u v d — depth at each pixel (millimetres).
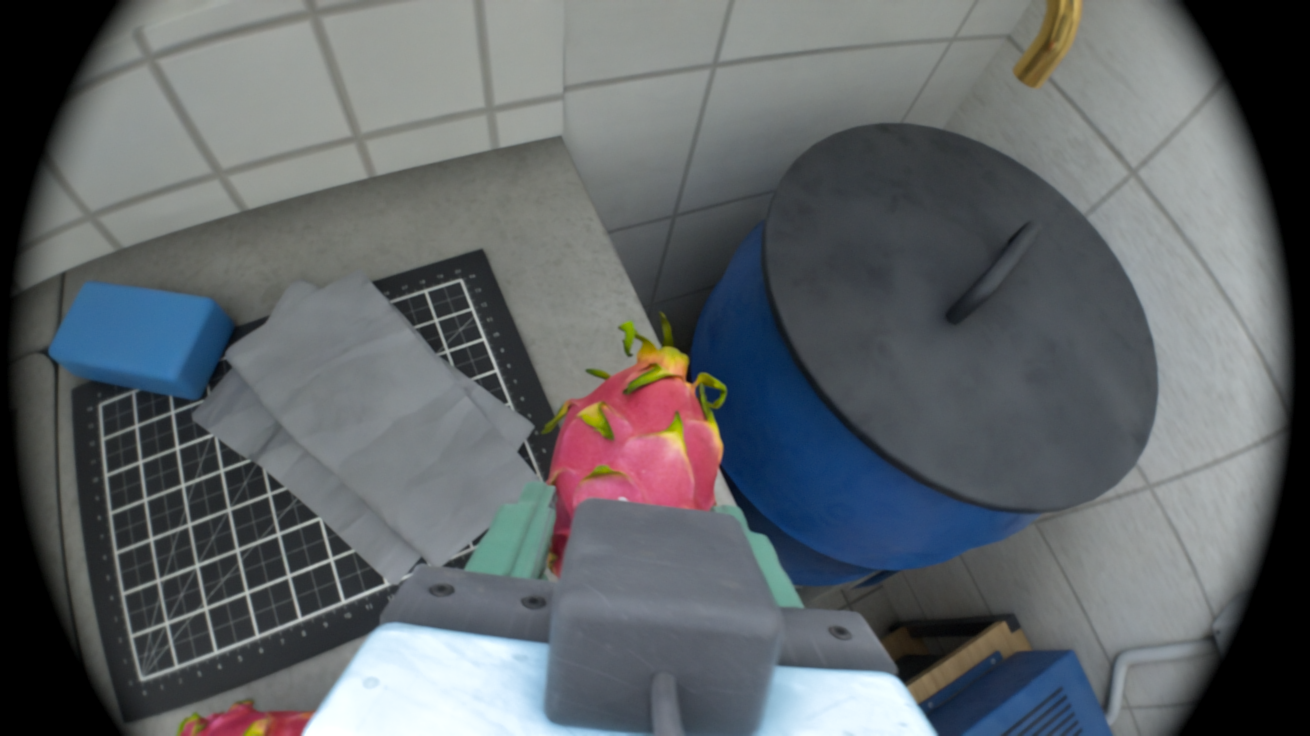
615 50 423
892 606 1178
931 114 678
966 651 800
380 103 373
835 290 422
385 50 341
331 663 283
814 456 449
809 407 437
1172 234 494
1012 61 595
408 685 77
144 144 314
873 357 400
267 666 274
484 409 340
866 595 1182
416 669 81
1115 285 476
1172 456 553
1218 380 486
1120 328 452
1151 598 610
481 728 72
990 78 629
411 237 406
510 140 452
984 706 675
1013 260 405
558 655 72
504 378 365
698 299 884
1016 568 821
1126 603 647
